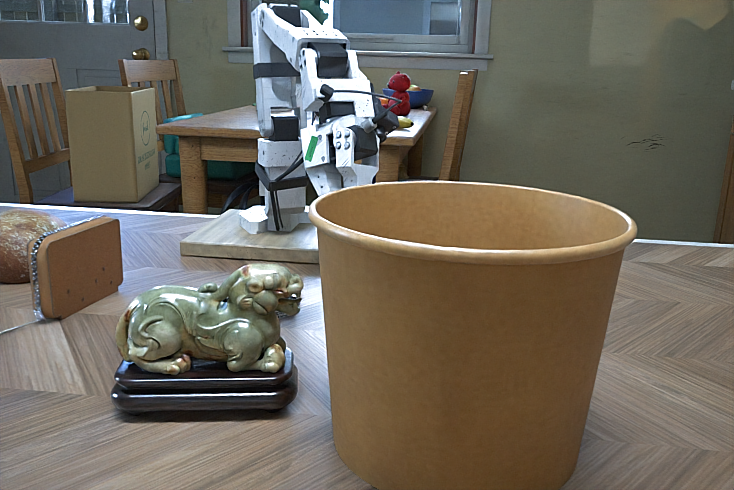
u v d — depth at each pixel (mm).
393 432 361
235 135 2024
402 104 2566
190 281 710
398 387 350
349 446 391
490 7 2969
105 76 3309
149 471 390
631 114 3009
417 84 3104
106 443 416
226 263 773
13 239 680
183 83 3254
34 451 406
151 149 2542
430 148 3168
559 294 329
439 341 333
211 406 440
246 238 811
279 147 792
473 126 3116
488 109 3088
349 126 636
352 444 388
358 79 665
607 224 412
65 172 3455
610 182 3094
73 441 418
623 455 420
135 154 2323
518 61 3019
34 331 575
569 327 340
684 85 2950
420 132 2151
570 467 389
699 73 2930
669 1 2876
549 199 456
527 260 313
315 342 569
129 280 707
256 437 427
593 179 3101
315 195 3302
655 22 2904
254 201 3352
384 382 354
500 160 3137
